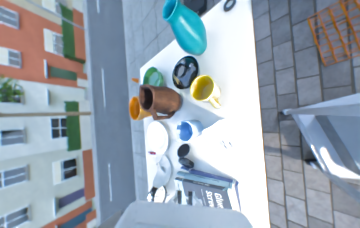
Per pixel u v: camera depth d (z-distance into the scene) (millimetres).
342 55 546
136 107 574
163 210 148
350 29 534
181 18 239
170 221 132
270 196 782
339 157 458
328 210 605
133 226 125
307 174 653
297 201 689
